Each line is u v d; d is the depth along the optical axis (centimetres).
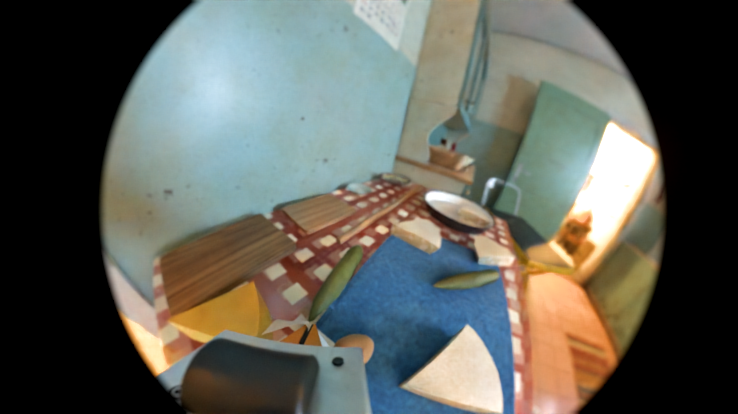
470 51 55.2
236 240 26.8
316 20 25.6
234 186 31.2
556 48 78.8
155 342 28.7
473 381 12.4
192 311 10.5
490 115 148.8
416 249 39.6
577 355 56.7
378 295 26.3
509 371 15.0
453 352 16.0
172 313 10.9
